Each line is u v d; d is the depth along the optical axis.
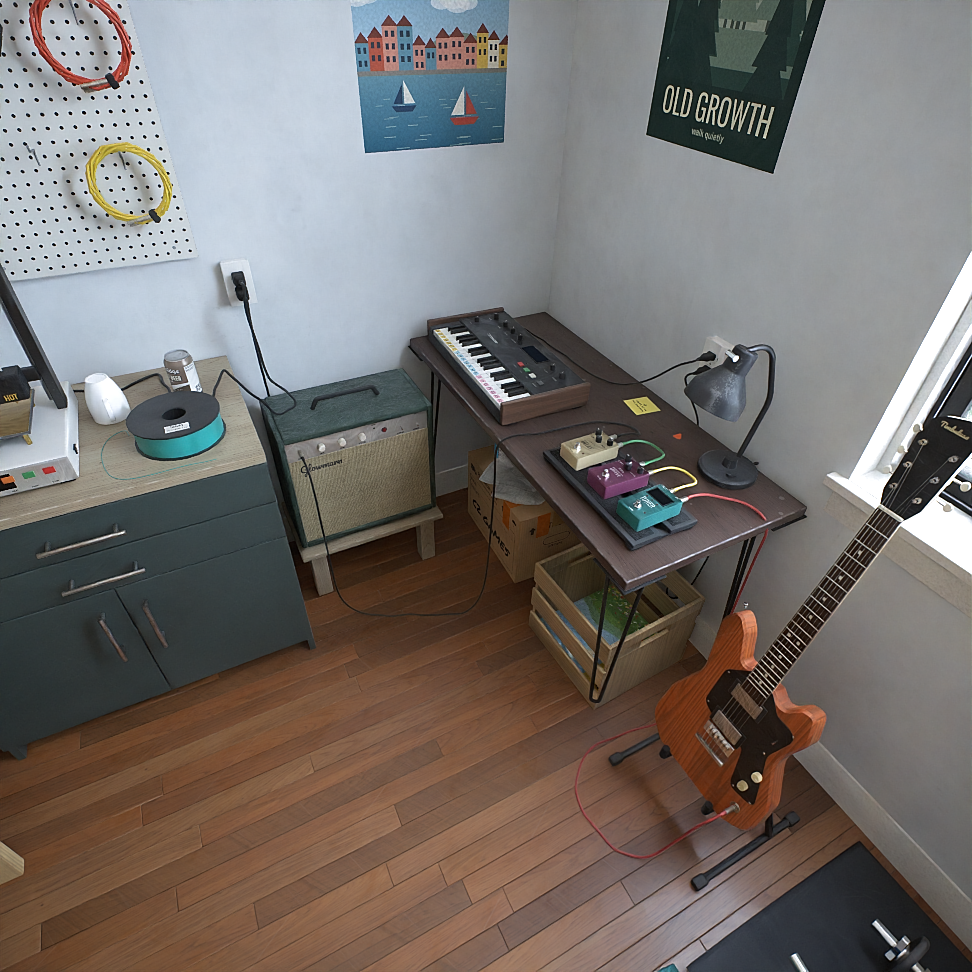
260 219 1.581
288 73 1.426
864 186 1.111
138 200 1.416
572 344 1.972
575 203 1.878
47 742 1.652
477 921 1.368
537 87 1.711
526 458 1.500
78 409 1.501
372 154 1.614
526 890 1.418
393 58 1.506
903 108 1.021
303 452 1.707
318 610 2.018
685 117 1.420
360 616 2.004
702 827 1.536
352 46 1.453
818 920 1.382
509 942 1.341
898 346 1.138
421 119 1.618
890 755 1.413
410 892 1.408
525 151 1.804
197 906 1.375
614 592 2.071
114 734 1.675
